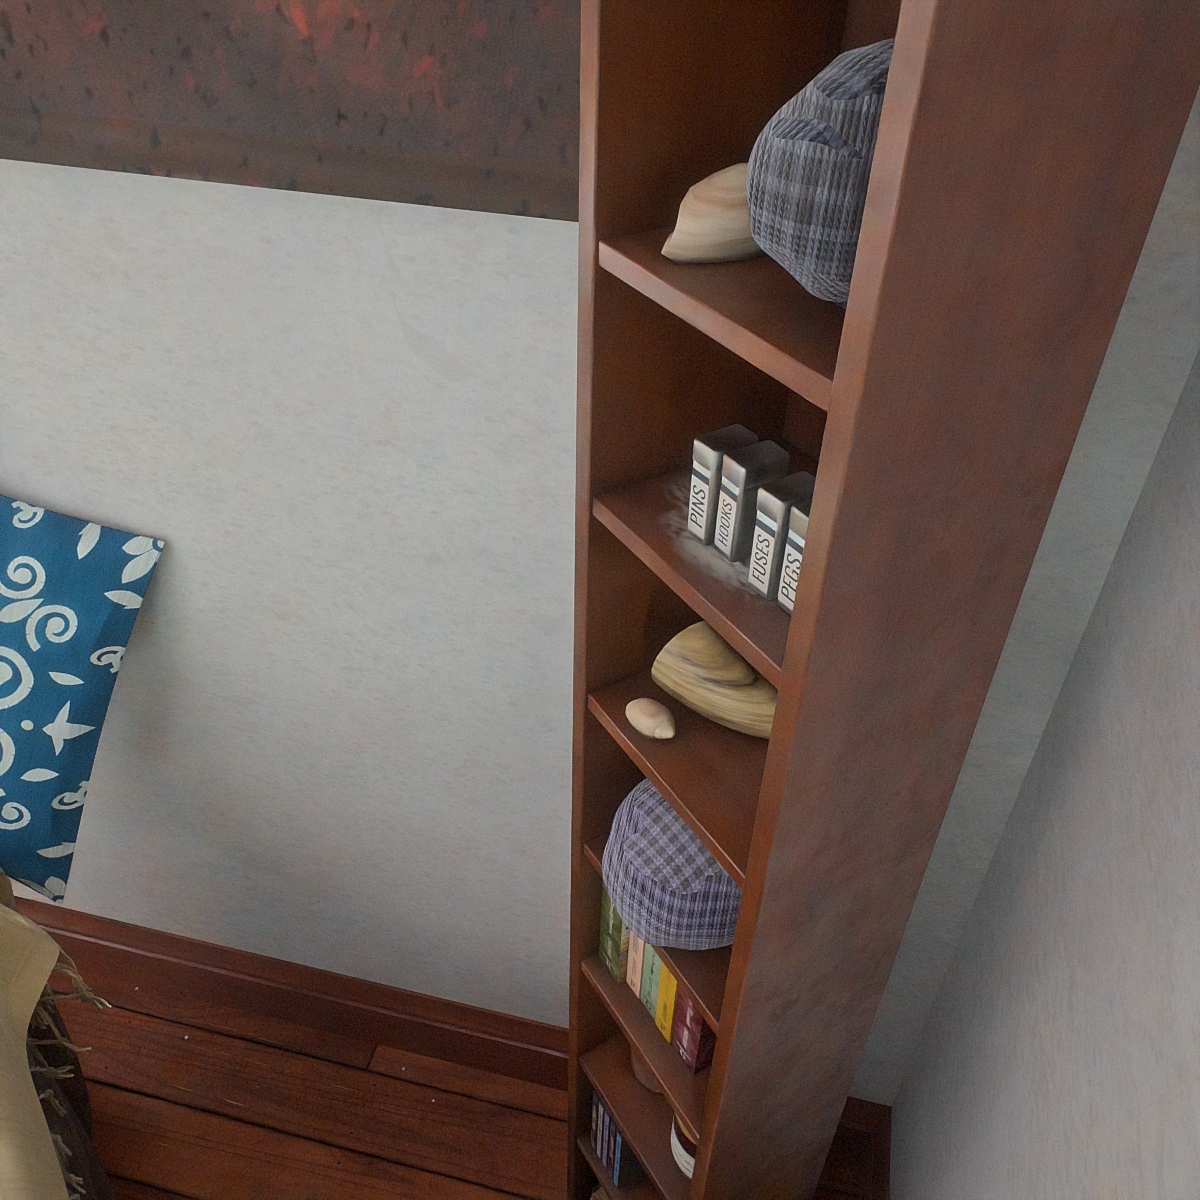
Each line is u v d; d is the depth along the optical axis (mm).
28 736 1103
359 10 704
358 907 1439
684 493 703
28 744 1108
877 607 547
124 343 959
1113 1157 653
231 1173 1479
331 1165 1491
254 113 764
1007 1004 947
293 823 1355
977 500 541
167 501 1065
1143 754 717
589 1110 1241
